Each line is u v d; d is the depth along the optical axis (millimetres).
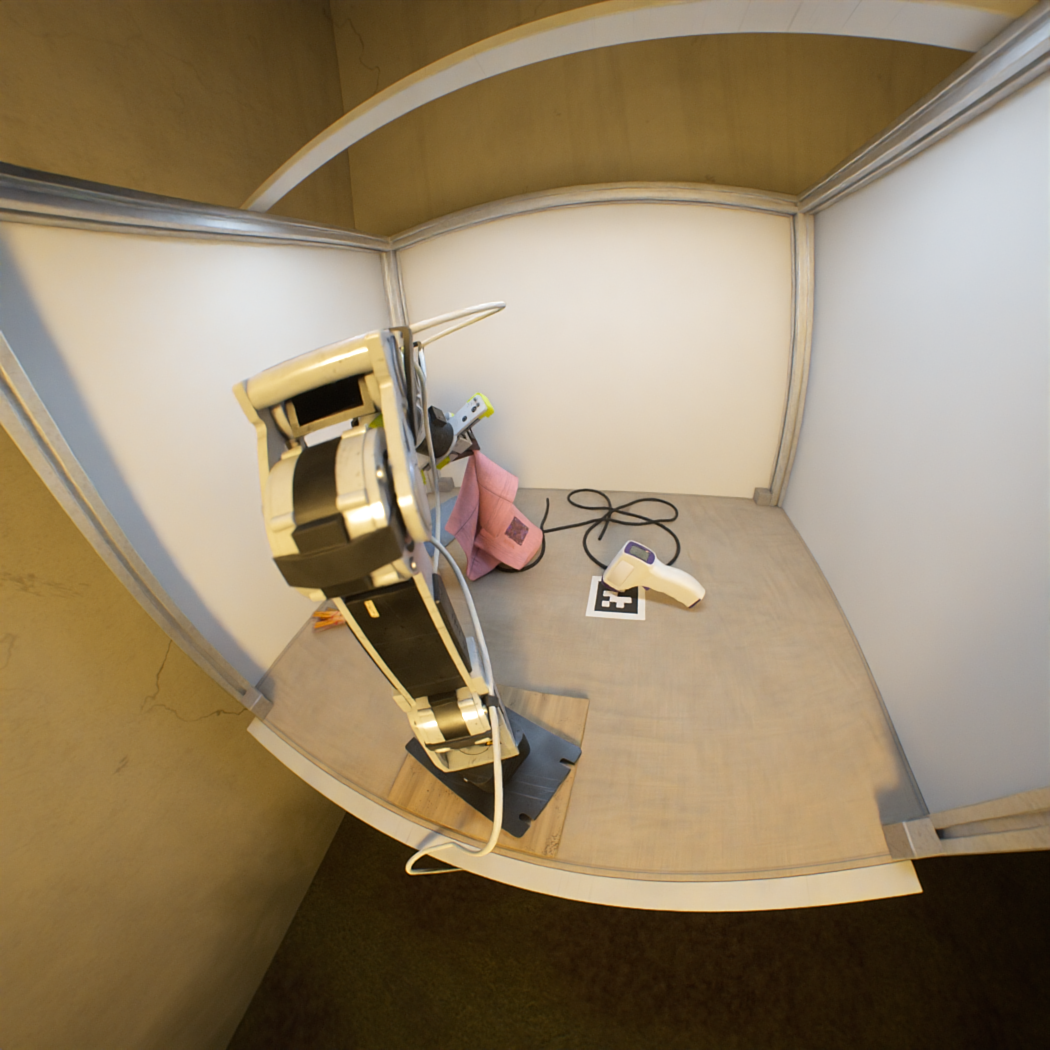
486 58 114
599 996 257
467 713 213
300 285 397
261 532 421
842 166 177
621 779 277
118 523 179
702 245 459
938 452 197
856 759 201
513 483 527
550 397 750
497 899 499
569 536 692
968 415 148
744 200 347
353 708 366
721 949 297
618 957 334
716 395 641
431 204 606
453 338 712
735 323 537
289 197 409
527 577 594
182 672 346
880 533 317
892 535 288
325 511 106
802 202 300
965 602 152
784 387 575
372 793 261
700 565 566
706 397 651
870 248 220
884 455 304
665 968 290
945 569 185
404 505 129
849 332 335
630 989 262
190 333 233
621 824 230
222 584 339
